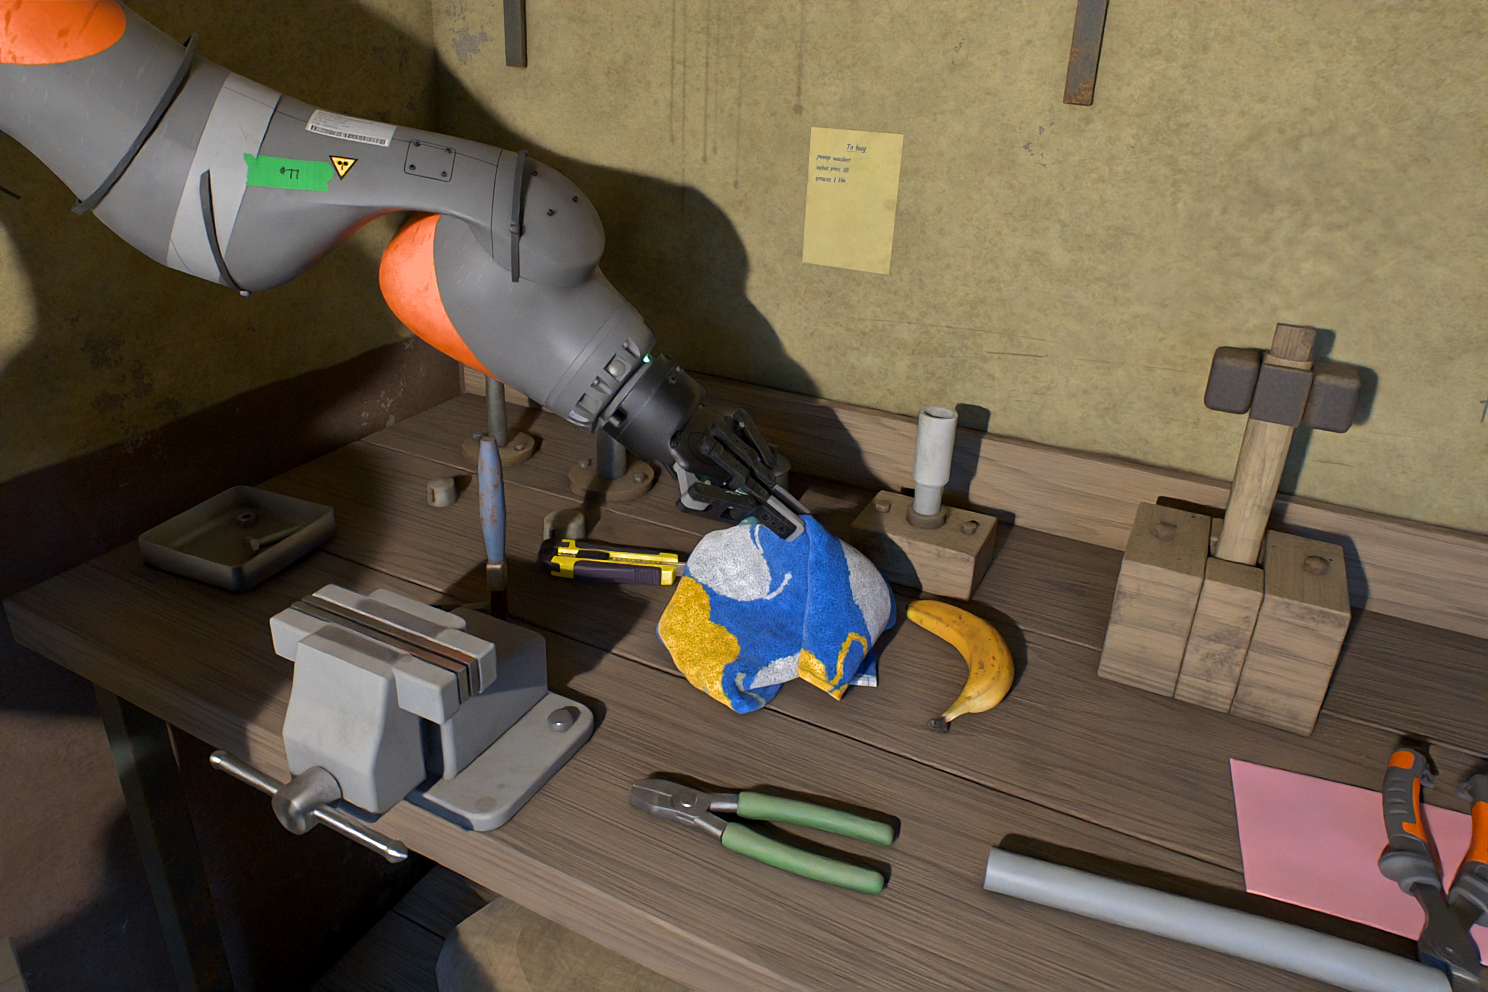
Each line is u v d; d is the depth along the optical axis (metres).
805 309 1.104
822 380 1.124
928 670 0.811
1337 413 0.697
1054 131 0.924
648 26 1.075
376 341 1.233
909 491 1.095
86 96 0.559
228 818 1.176
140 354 0.956
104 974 1.065
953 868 0.622
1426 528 0.877
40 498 0.896
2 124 0.562
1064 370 0.996
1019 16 0.904
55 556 0.920
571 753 0.698
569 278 0.692
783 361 1.139
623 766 0.695
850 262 1.059
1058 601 0.916
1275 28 0.816
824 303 1.091
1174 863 0.630
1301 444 0.917
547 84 1.158
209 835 1.155
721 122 1.074
